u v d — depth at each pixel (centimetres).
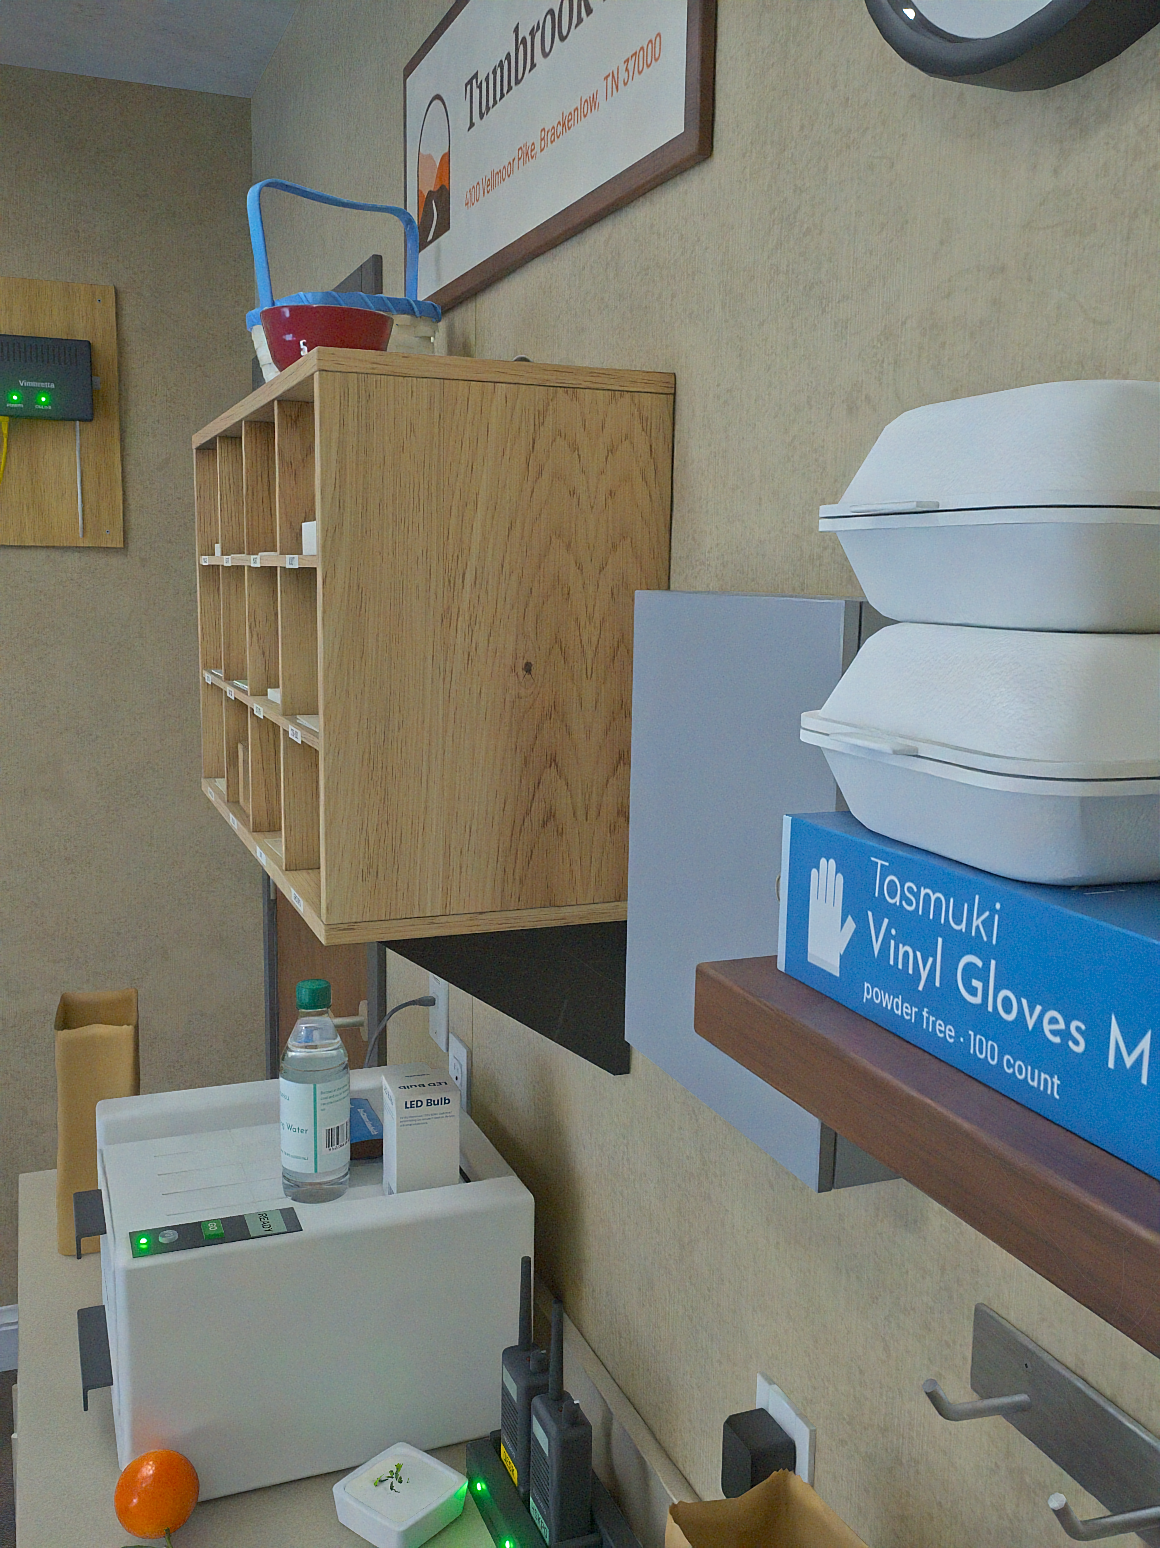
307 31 220.9
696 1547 79.2
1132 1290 33.4
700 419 100.2
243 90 268.9
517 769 103.5
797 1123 76.6
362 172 191.3
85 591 275.9
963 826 42.5
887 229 78.0
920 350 75.7
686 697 87.2
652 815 92.7
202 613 163.4
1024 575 41.1
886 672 46.6
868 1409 85.1
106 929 287.4
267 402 113.3
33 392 262.4
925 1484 79.8
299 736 105.3
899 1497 82.4
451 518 98.8
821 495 85.6
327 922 99.9
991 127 69.5
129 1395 113.4
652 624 91.5
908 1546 81.7
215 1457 116.9
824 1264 89.2
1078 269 64.3
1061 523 39.4
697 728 86.0
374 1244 119.3
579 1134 129.2
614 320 113.8
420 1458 119.3
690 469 102.1
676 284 102.9
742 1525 79.5
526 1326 116.5
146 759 285.1
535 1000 113.0
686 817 87.9
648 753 92.9
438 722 100.7
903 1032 46.1
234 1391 116.6
